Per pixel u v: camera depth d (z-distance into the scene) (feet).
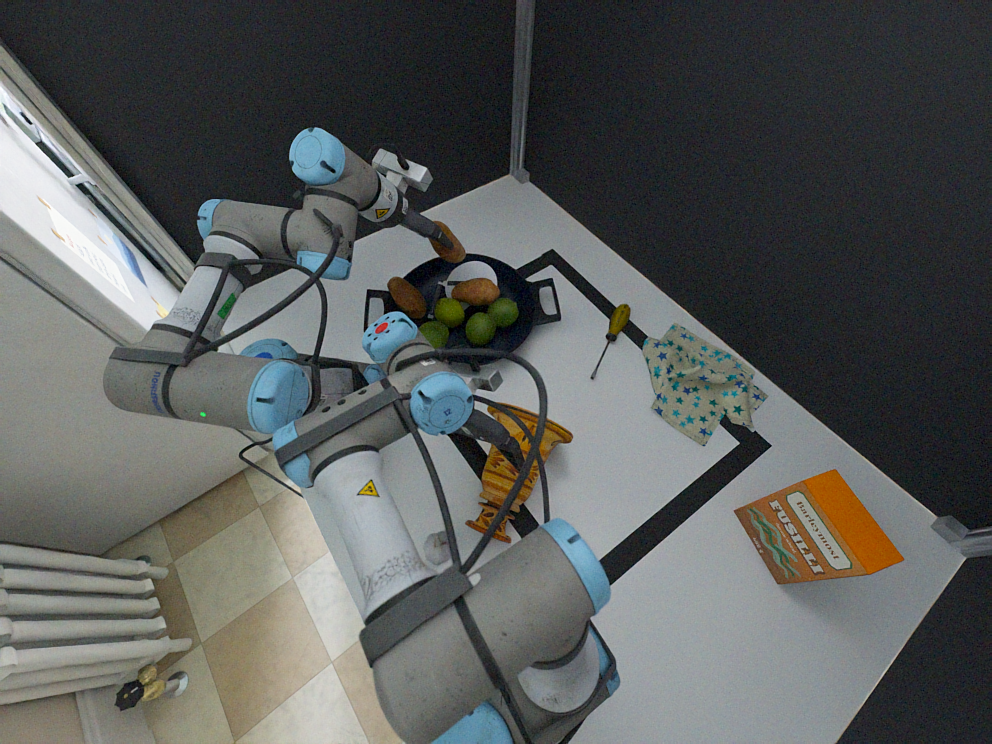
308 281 1.235
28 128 4.328
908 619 2.146
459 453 2.549
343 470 1.168
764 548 2.233
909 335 2.064
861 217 1.980
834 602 2.177
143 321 3.261
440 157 3.407
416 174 1.952
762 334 2.732
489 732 1.363
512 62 3.196
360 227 3.421
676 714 1.926
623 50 2.529
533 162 3.768
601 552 2.275
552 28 2.871
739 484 2.487
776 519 2.090
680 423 2.679
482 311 3.102
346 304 3.136
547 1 2.796
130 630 3.748
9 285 2.513
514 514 2.368
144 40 1.983
